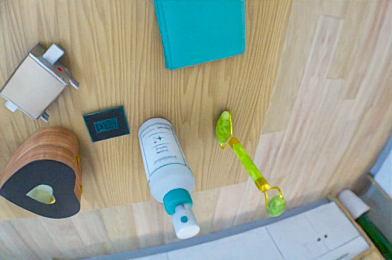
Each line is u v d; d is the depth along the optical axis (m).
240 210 1.936
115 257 1.733
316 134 1.679
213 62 0.262
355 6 1.133
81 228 1.459
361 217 2.259
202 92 0.280
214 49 0.236
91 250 1.640
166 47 0.226
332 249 1.862
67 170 0.213
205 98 0.286
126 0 0.195
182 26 0.211
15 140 0.232
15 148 0.237
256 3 0.235
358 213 2.232
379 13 1.211
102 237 1.583
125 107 0.259
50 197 0.224
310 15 1.090
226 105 0.303
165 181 0.208
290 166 1.802
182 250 1.804
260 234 1.977
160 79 0.253
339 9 1.116
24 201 0.215
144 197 0.353
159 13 0.205
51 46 0.182
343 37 1.238
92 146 0.273
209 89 0.281
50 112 0.230
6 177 0.201
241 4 0.216
